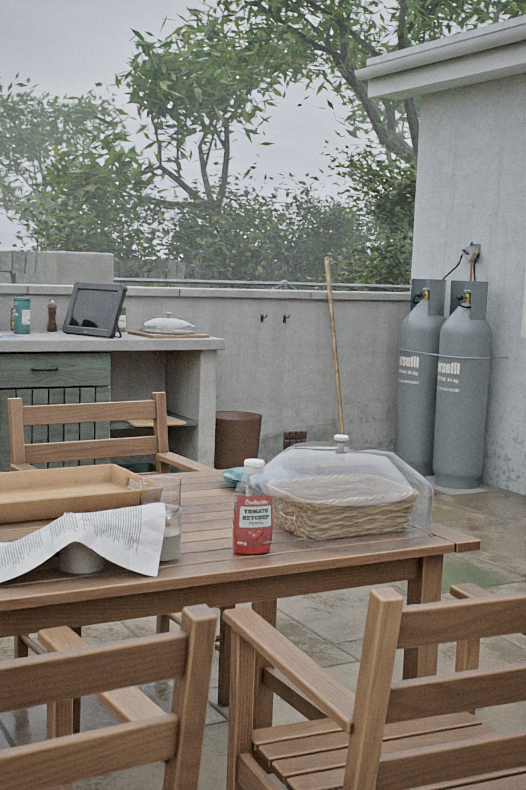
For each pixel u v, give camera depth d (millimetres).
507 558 4719
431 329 6393
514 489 6153
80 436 5241
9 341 4969
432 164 6751
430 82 6329
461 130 6482
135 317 5921
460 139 6494
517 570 4534
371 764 1411
